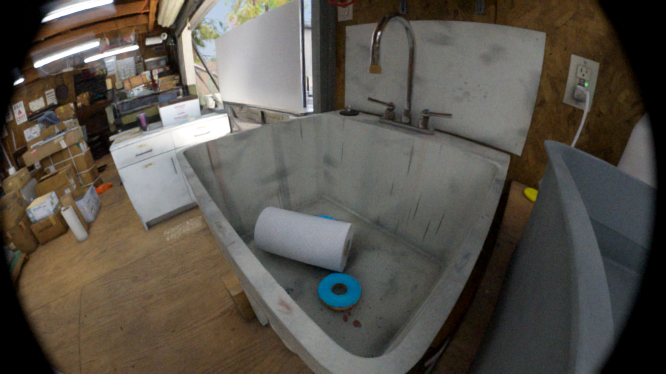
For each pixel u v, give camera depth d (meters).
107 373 0.503
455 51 0.443
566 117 0.303
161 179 1.395
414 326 0.132
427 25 0.462
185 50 2.653
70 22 0.989
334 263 0.482
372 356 0.349
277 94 1.431
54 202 1.191
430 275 0.514
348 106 0.701
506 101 0.401
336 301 0.431
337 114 0.714
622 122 0.195
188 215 1.636
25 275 0.709
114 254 1.169
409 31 0.431
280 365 0.744
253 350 0.793
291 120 0.649
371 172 0.649
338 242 0.479
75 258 1.042
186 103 1.427
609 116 0.218
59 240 1.156
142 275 1.065
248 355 0.769
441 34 0.448
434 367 0.147
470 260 0.180
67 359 0.446
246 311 0.876
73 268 0.959
